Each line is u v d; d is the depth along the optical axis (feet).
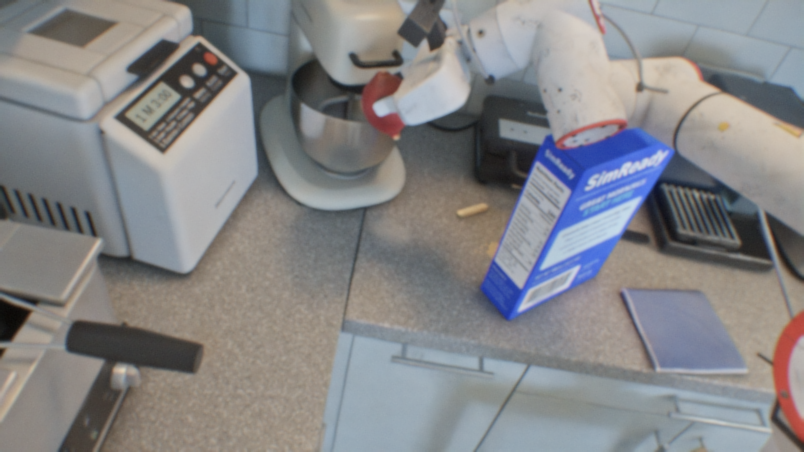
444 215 3.367
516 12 2.055
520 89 4.028
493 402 3.400
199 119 2.462
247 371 2.446
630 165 2.395
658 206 3.603
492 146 3.388
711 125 1.824
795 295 3.390
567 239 2.569
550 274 2.763
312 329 2.653
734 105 1.825
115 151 2.215
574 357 2.792
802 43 3.592
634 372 2.824
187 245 2.574
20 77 2.069
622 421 3.424
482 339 2.776
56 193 2.470
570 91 1.948
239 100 2.742
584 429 3.536
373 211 3.289
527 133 3.464
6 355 1.522
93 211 2.494
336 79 2.767
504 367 3.121
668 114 1.959
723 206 3.627
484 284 2.960
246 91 2.797
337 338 2.644
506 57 2.120
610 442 3.628
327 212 3.220
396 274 2.979
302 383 2.450
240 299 2.704
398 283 2.938
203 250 2.750
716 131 1.806
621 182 2.468
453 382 3.280
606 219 2.680
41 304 1.650
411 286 2.939
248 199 3.187
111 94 2.225
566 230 2.487
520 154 3.402
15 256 1.710
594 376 3.104
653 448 3.636
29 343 1.496
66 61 2.169
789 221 1.643
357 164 3.060
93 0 2.536
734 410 3.227
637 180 2.562
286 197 3.250
